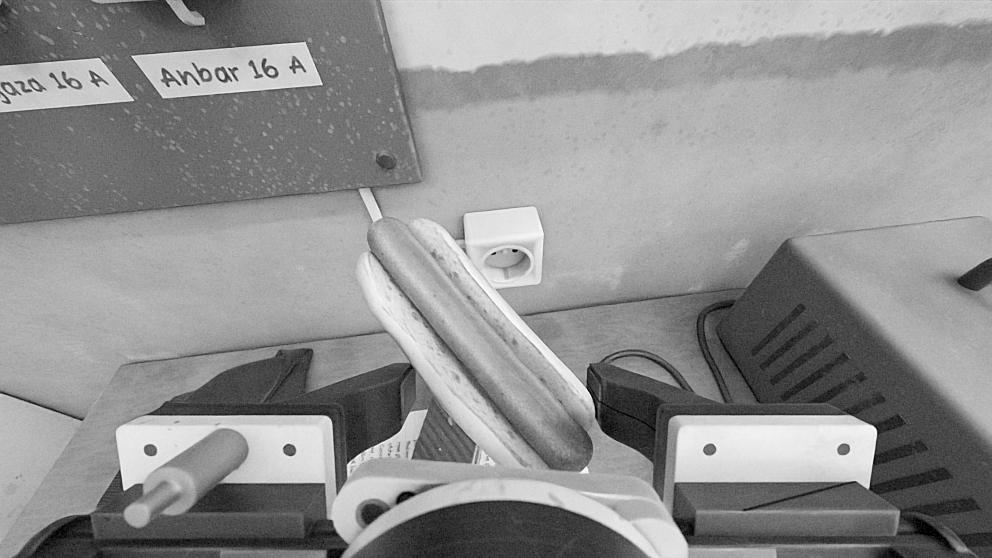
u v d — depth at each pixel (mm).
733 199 309
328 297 341
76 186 214
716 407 80
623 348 362
